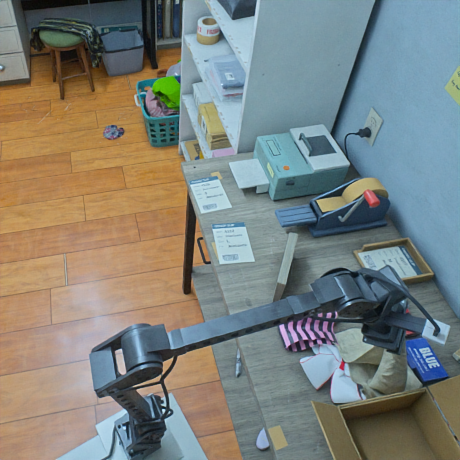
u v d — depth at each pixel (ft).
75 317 7.321
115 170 9.544
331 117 5.650
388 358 3.450
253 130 5.569
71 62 12.366
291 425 3.596
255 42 4.706
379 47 4.840
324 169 4.917
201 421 6.241
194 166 5.567
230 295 4.376
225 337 2.840
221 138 7.475
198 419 6.259
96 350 2.945
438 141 4.202
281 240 4.796
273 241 4.790
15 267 7.985
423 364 3.827
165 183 9.261
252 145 5.747
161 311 7.358
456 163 4.029
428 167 4.376
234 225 4.937
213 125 7.517
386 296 2.886
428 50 4.165
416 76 4.362
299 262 4.608
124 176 9.421
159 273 7.837
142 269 7.899
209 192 5.268
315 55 4.954
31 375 6.714
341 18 4.688
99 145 10.081
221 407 6.357
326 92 5.351
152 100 9.658
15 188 9.261
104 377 2.833
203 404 6.389
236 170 5.271
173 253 8.109
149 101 9.616
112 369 2.852
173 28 12.372
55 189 9.217
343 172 5.011
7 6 10.150
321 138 5.217
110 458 4.005
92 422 6.263
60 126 10.552
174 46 12.715
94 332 7.142
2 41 10.694
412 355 3.880
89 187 9.234
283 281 4.077
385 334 3.131
